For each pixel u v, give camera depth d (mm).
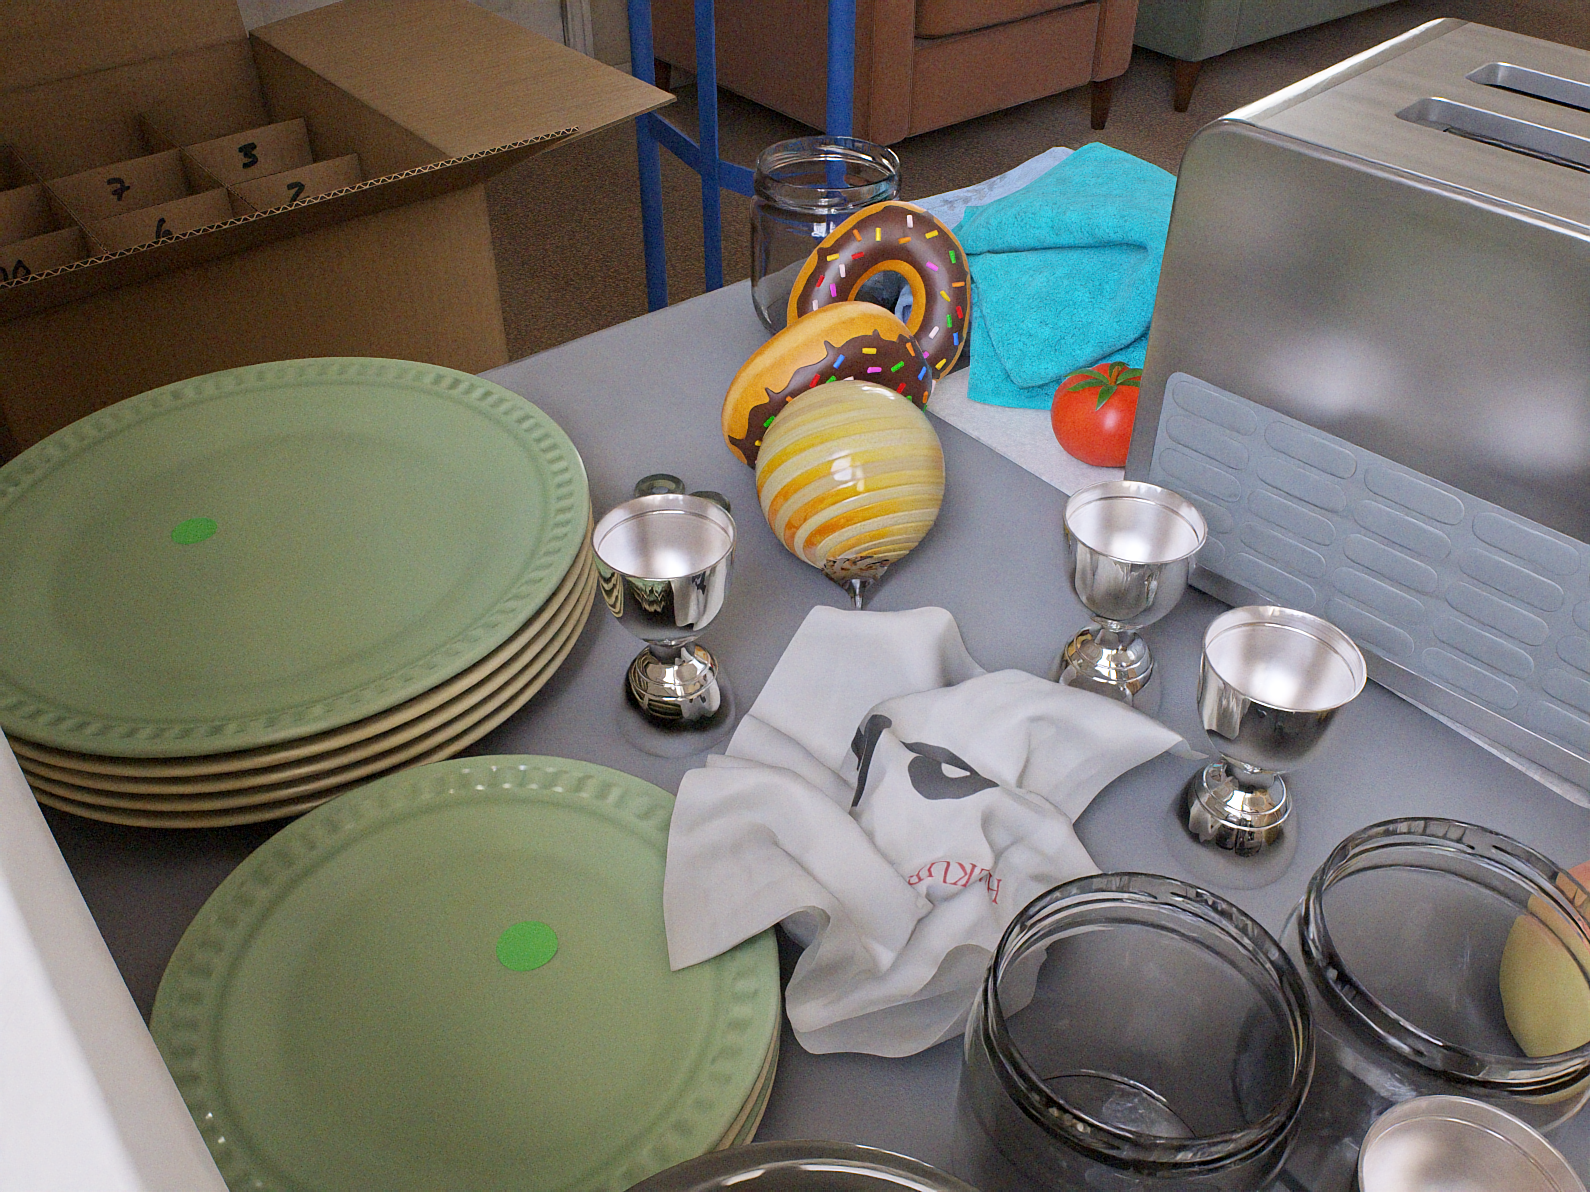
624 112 1070
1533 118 490
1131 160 742
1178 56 3110
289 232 902
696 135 3052
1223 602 607
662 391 746
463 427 621
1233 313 517
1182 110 3191
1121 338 680
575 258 2559
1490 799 516
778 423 591
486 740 538
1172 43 3101
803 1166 315
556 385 750
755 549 635
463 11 1274
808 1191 315
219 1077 378
